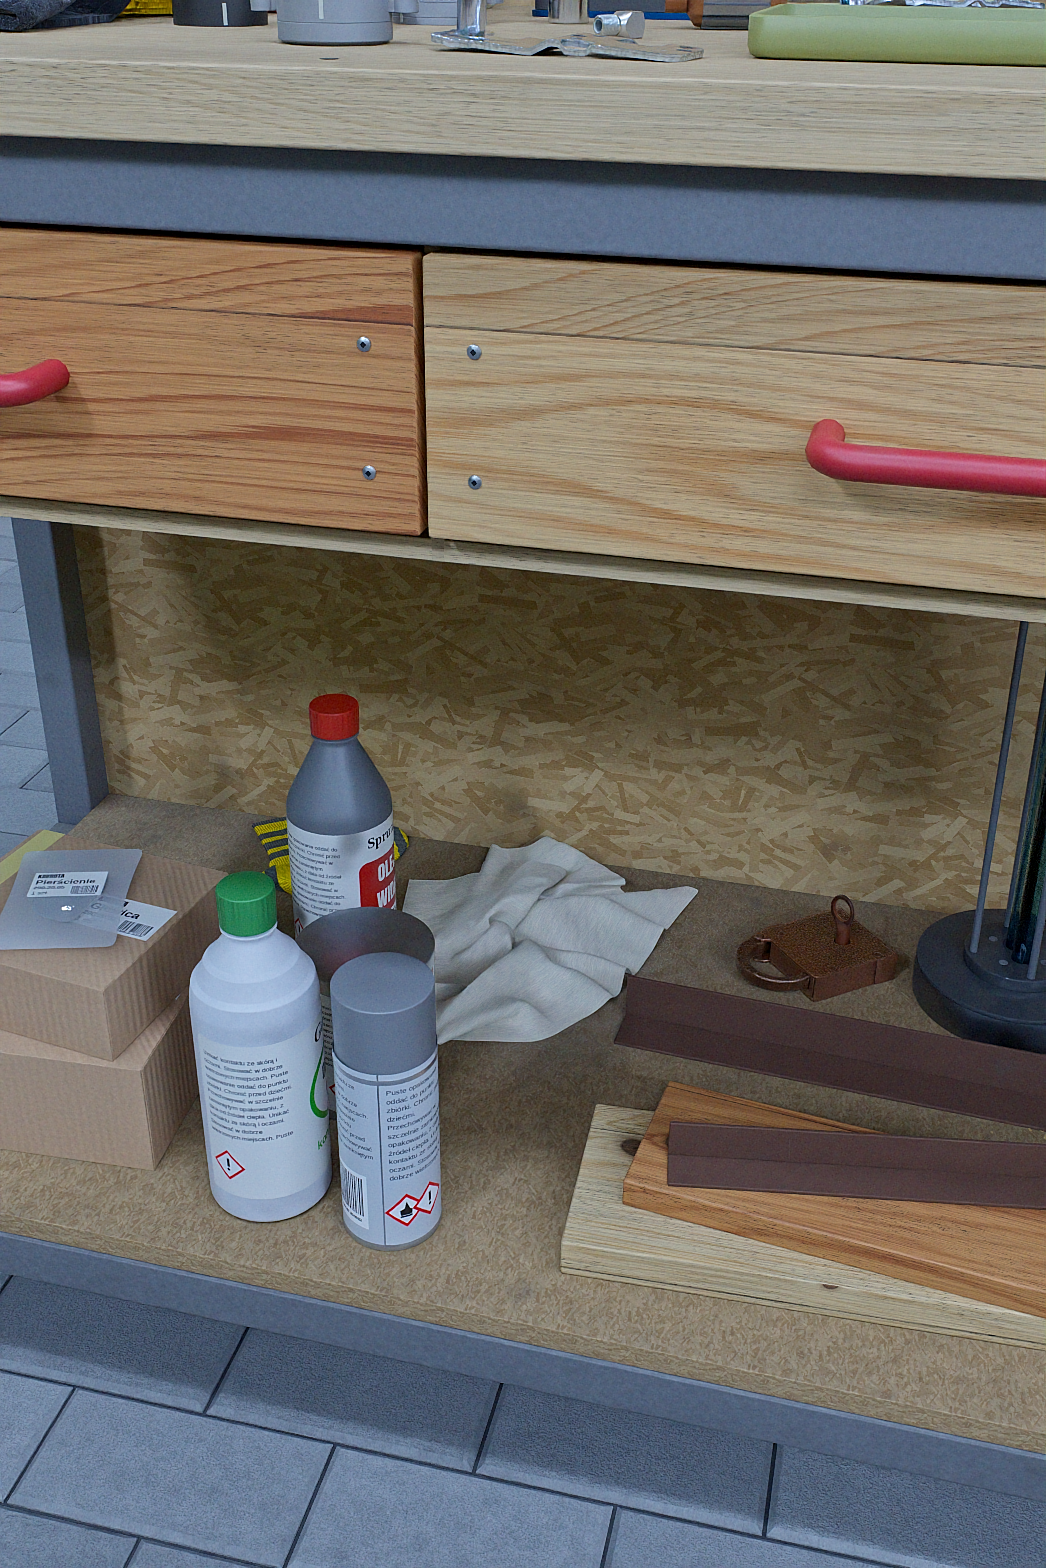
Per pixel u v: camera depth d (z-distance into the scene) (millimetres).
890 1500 1056
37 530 1411
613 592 1369
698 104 608
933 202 622
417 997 956
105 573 1493
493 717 1458
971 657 1314
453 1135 1135
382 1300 1006
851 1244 980
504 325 688
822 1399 947
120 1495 1053
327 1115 1058
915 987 1285
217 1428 1101
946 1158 1024
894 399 661
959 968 1265
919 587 719
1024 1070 1168
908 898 1436
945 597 718
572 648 1404
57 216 718
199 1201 1074
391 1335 1016
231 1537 1027
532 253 858
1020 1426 918
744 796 1430
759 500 696
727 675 1378
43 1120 1095
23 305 743
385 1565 1011
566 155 629
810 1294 983
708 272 657
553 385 695
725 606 1348
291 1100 1011
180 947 1118
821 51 684
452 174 664
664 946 1349
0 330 752
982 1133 1142
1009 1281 951
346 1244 1040
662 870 1489
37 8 816
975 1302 964
